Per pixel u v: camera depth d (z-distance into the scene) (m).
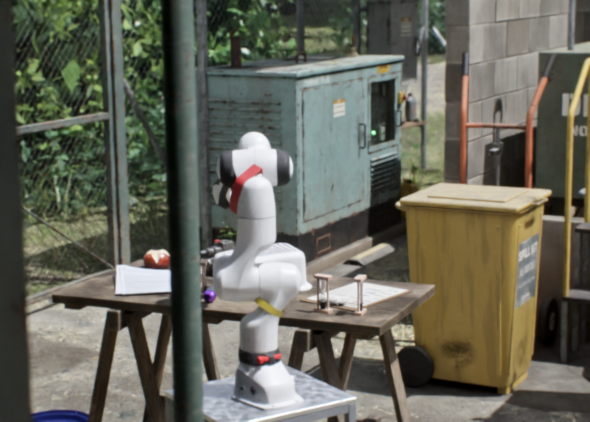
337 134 8.465
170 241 2.470
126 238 8.085
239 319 4.169
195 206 2.460
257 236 3.640
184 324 2.486
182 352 2.497
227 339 6.811
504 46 7.215
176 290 2.478
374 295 4.340
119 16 7.854
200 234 8.409
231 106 8.140
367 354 6.512
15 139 1.509
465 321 5.815
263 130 8.061
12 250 1.519
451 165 6.870
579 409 5.652
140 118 8.300
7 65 1.488
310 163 8.147
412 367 5.941
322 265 8.320
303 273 4.447
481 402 5.751
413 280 5.896
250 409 3.646
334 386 4.117
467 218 5.703
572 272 6.658
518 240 5.678
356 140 8.735
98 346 6.717
